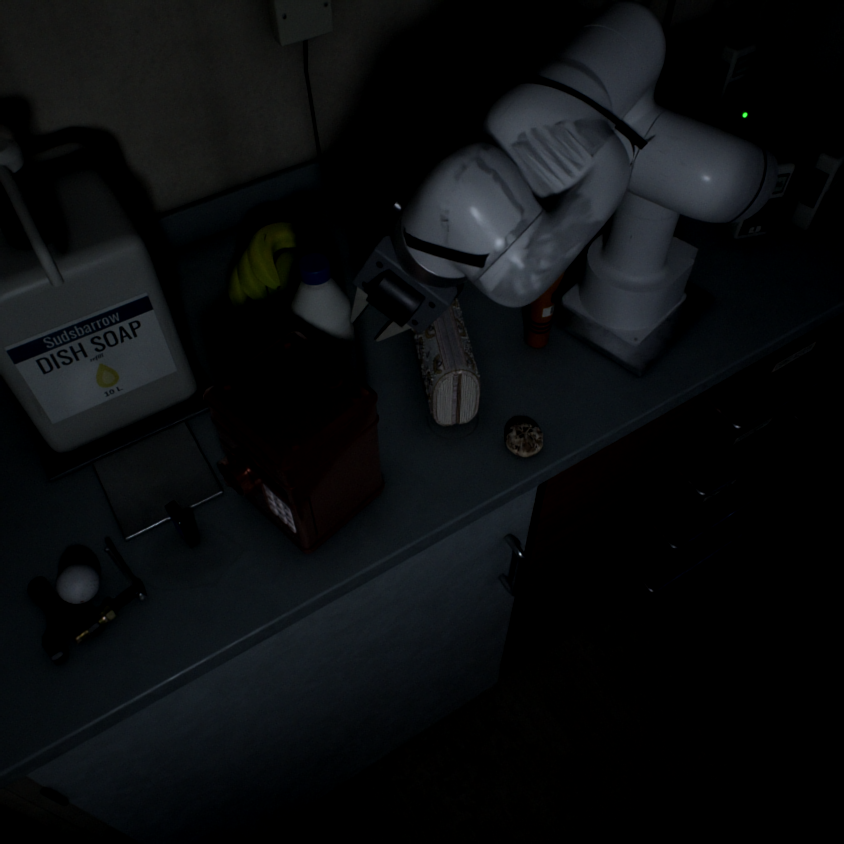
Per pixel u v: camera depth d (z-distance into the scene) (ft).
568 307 3.621
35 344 2.671
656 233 3.173
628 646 5.722
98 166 2.880
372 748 4.640
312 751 4.057
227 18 3.315
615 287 3.349
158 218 3.745
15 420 3.268
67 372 2.825
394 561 2.941
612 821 5.031
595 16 2.127
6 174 2.338
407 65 3.966
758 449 4.740
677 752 5.283
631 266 3.321
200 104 3.511
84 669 2.642
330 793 5.127
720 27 4.986
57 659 2.617
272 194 3.994
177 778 3.310
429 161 4.344
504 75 4.358
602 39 2.046
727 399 3.804
